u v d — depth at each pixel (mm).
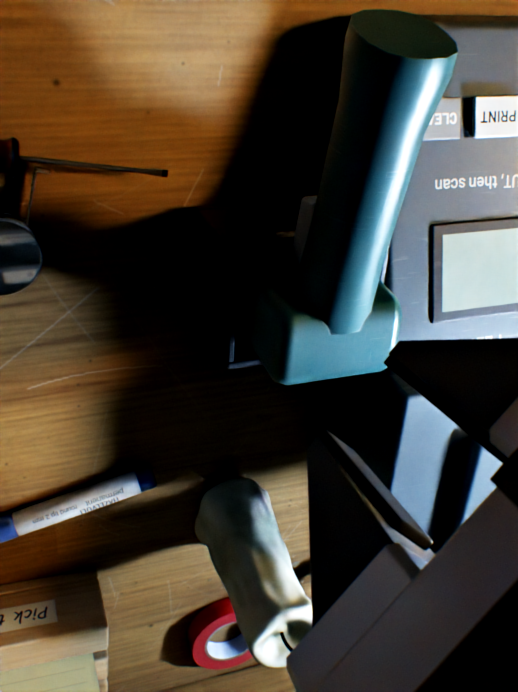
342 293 318
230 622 560
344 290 317
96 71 354
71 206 382
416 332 393
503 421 103
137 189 389
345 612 104
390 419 397
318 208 309
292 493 536
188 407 469
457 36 367
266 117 392
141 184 388
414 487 415
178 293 427
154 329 433
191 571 542
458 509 425
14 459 446
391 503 126
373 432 418
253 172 405
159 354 443
